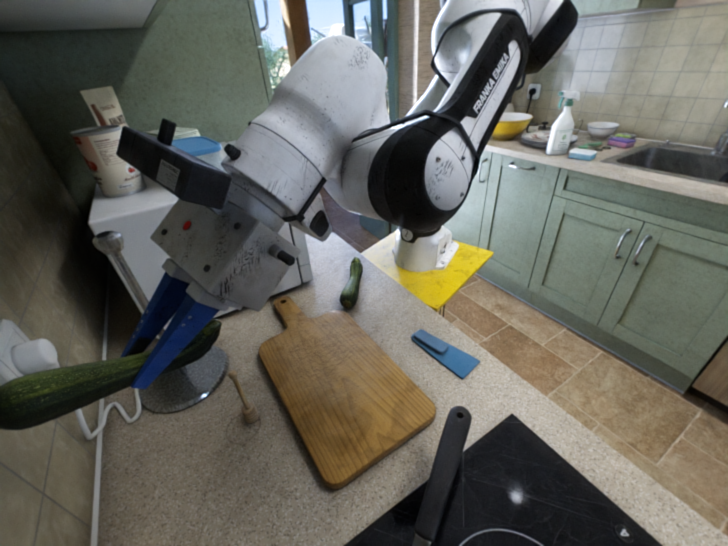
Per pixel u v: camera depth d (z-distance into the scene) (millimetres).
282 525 396
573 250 1644
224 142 951
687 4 1423
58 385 254
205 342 336
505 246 1994
